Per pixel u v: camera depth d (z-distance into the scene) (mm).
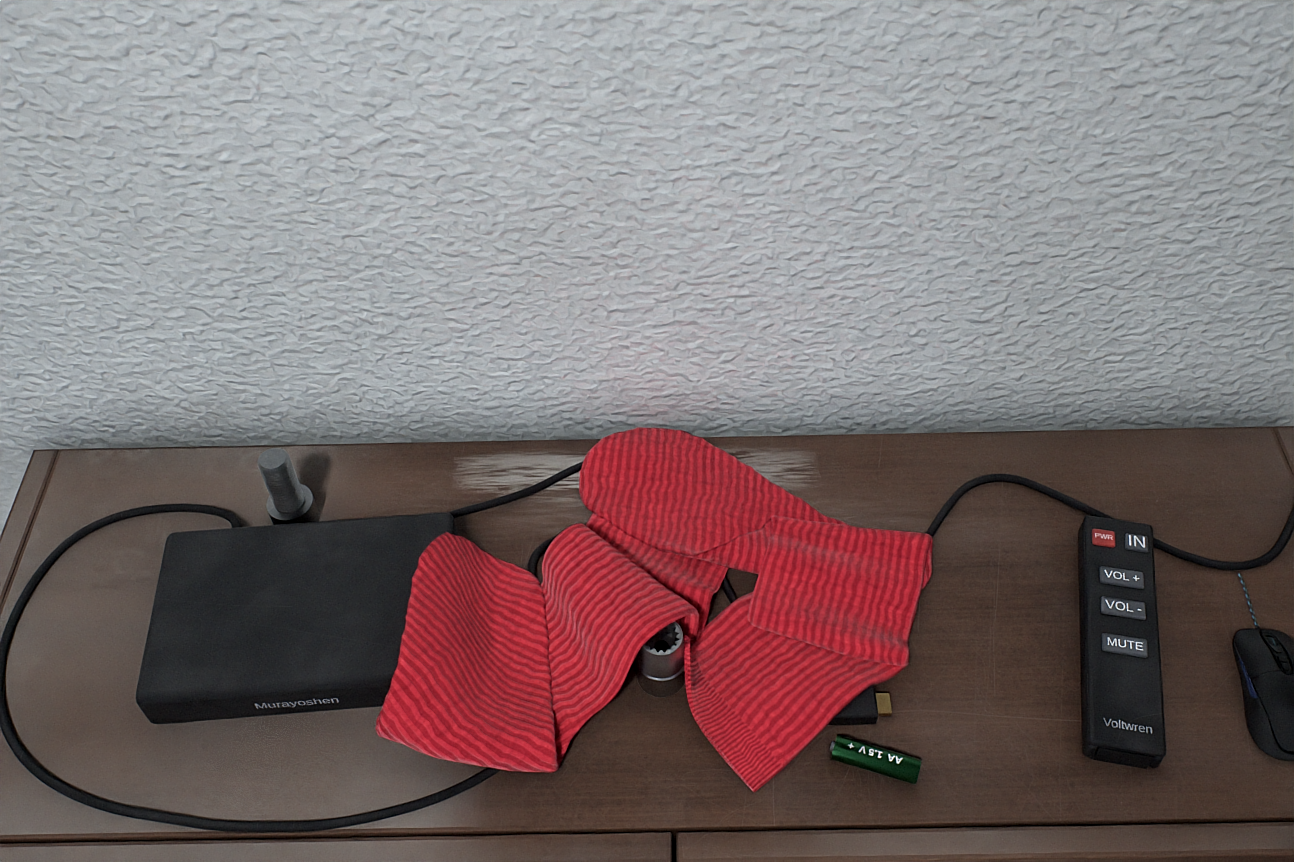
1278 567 801
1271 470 851
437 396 860
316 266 767
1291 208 741
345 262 765
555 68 662
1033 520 827
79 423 878
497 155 705
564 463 864
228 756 730
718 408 873
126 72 661
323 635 739
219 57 654
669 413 877
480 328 810
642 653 725
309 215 736
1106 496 839
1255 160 713
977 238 756
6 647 774
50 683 762
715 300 793
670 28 644
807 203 734
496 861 689
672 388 857
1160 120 691
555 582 767
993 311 803
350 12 635
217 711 729
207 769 725
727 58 658
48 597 801
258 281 776
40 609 796
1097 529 792
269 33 644
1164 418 887
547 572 775
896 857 688
